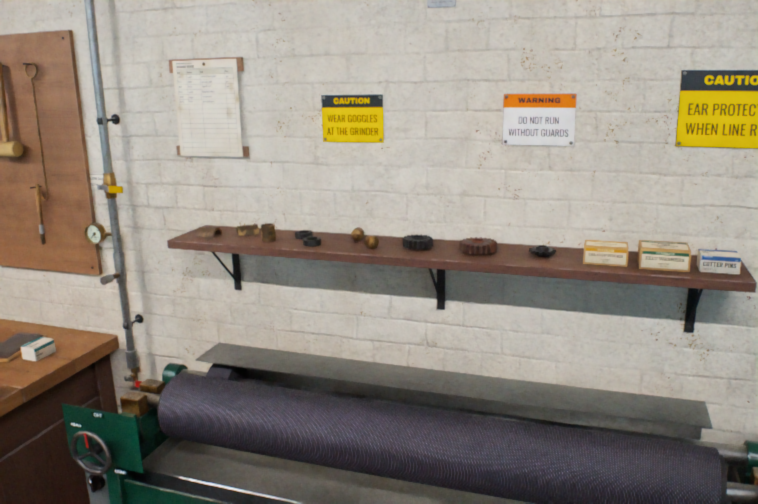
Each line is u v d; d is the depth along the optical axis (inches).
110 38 78.24
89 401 87.98
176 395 65.39
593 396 61.28
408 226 72.20
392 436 58.04
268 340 81.99
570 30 61.87
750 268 62.06
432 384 64.51
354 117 70.81
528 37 63.25
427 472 57.03
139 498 66.05
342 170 73.00
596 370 69.54
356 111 70.57
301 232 73.56
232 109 74.73
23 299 94.13
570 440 54.61
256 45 72.46
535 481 53.90
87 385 87.55
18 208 88.85
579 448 53.84
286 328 80.68
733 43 57.73
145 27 76.33
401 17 66.64
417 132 69.19
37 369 79.19
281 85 72.73
